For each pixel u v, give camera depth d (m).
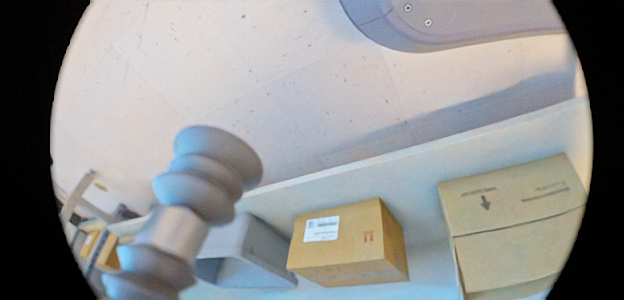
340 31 0.499
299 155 0.799
